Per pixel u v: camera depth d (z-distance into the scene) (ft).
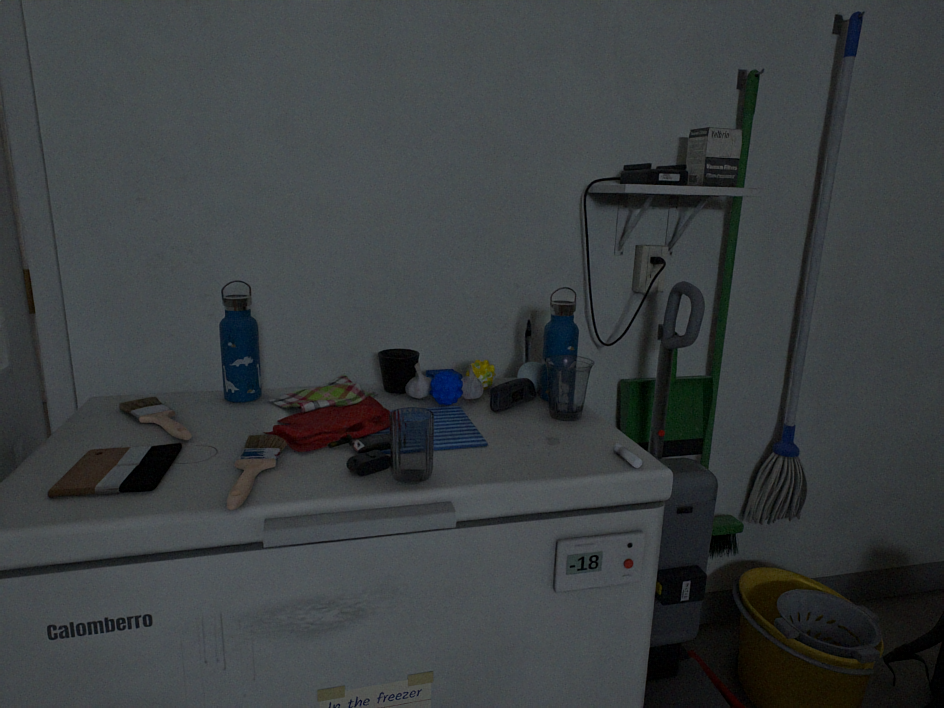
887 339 6.175
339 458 3.363
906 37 5.430
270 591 2.946
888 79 5.485
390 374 4.396
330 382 4.579
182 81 4.183
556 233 5.077
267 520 2.827
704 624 6.469
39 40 3.947
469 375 4.562
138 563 2.762
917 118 5.652
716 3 4.949
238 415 3.955
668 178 4.600
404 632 3.179
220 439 3.572
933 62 5.554
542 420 4.023
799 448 6.235
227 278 4.543
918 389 6.427
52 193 4.156
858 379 6.207
